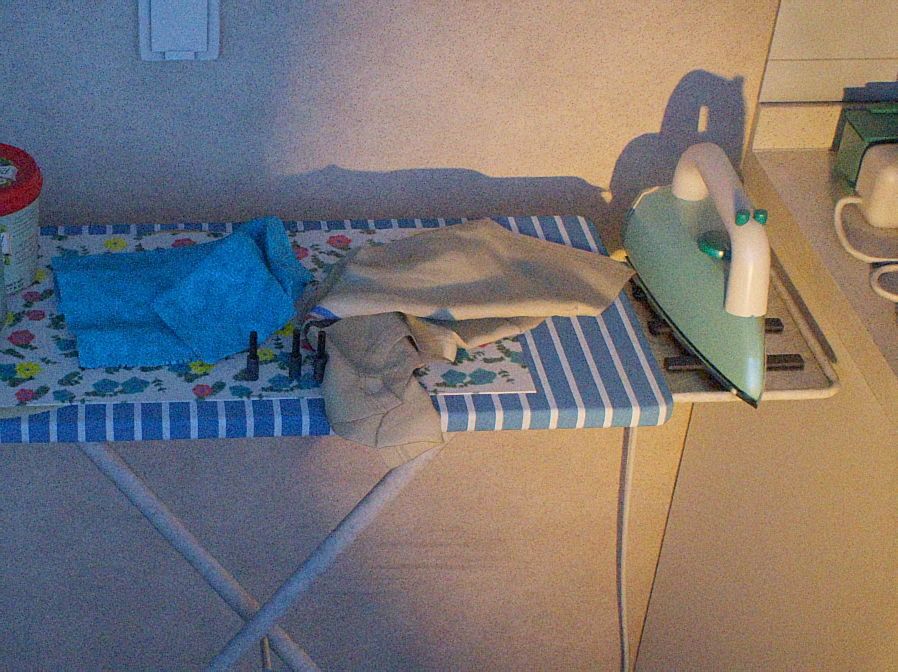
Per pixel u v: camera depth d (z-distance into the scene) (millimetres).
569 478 2063
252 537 2088
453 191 1805
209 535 2081
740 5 1695
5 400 1436
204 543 2089
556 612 2202
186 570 2115
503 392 1457
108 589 2126
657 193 1647
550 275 1605
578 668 2270
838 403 1573
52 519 2049
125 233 1663
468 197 1811
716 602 1925
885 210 1628
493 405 1445
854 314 1533
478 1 1674
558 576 2163
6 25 1657
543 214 1830
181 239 1651
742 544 1836
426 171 1788
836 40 1717
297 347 1448
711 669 1948
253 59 1696
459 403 1447
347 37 1688
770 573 1756
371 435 1420
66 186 1771
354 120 1746
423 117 1749
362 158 1773
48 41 1670
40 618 2149
